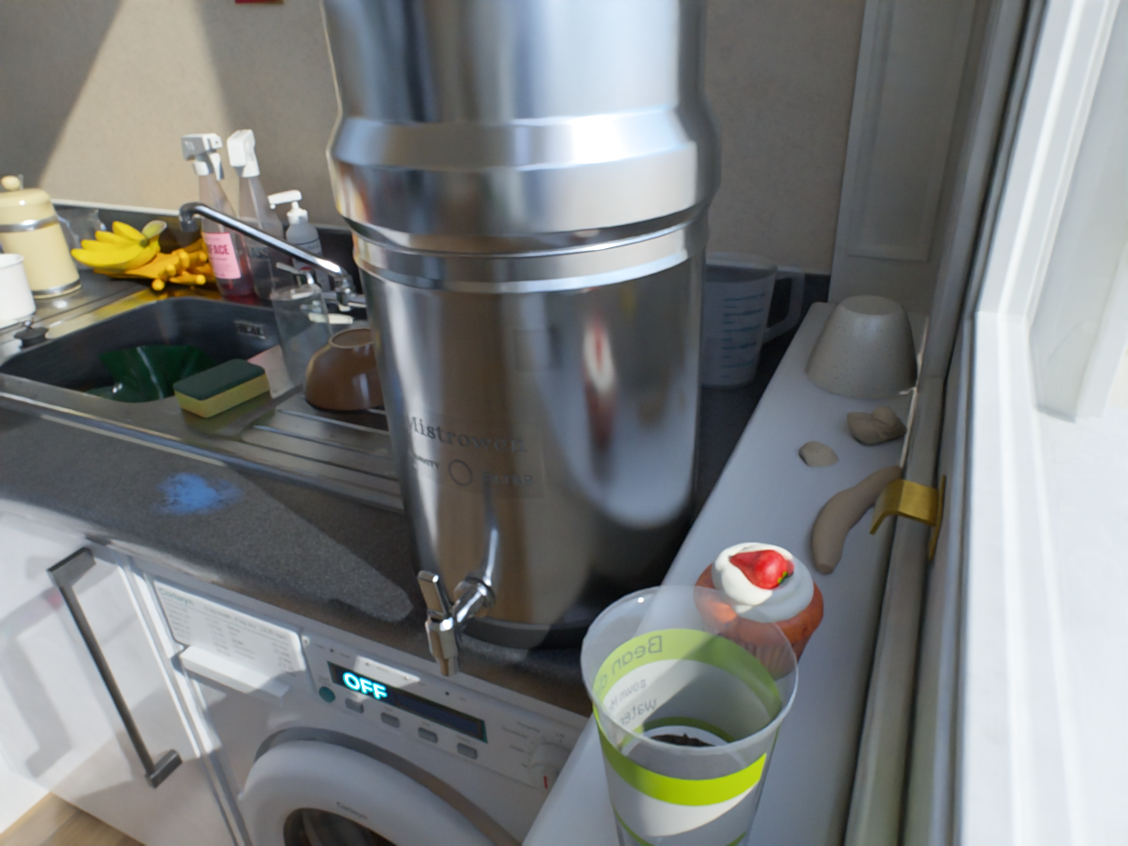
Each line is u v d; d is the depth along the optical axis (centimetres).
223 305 132.3
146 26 131.5
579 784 40.1
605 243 44.3
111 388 122.4
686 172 45.2
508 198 41.5
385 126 43.1
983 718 26.9
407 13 39.3
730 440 84.6
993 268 57.9
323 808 81.0
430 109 41.3
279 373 104.5
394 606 63.5
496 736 67.6
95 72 141.7
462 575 57.4
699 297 53.1
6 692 121.0
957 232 62.1
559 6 38.6
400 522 73.9
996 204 56.7
